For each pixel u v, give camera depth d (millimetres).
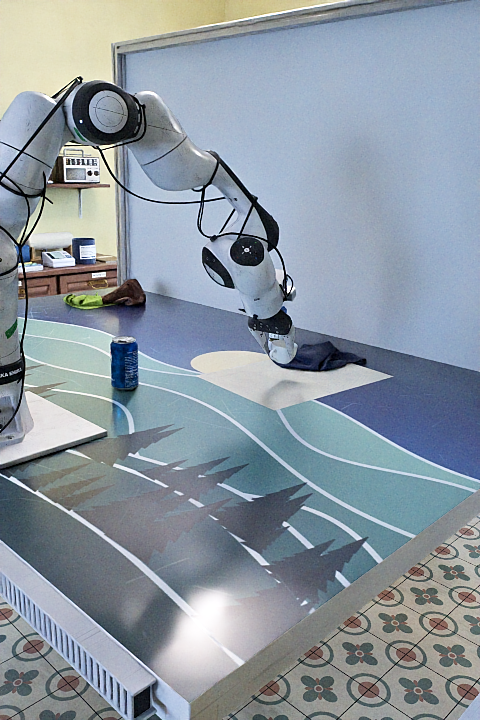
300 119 1984
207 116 2257
